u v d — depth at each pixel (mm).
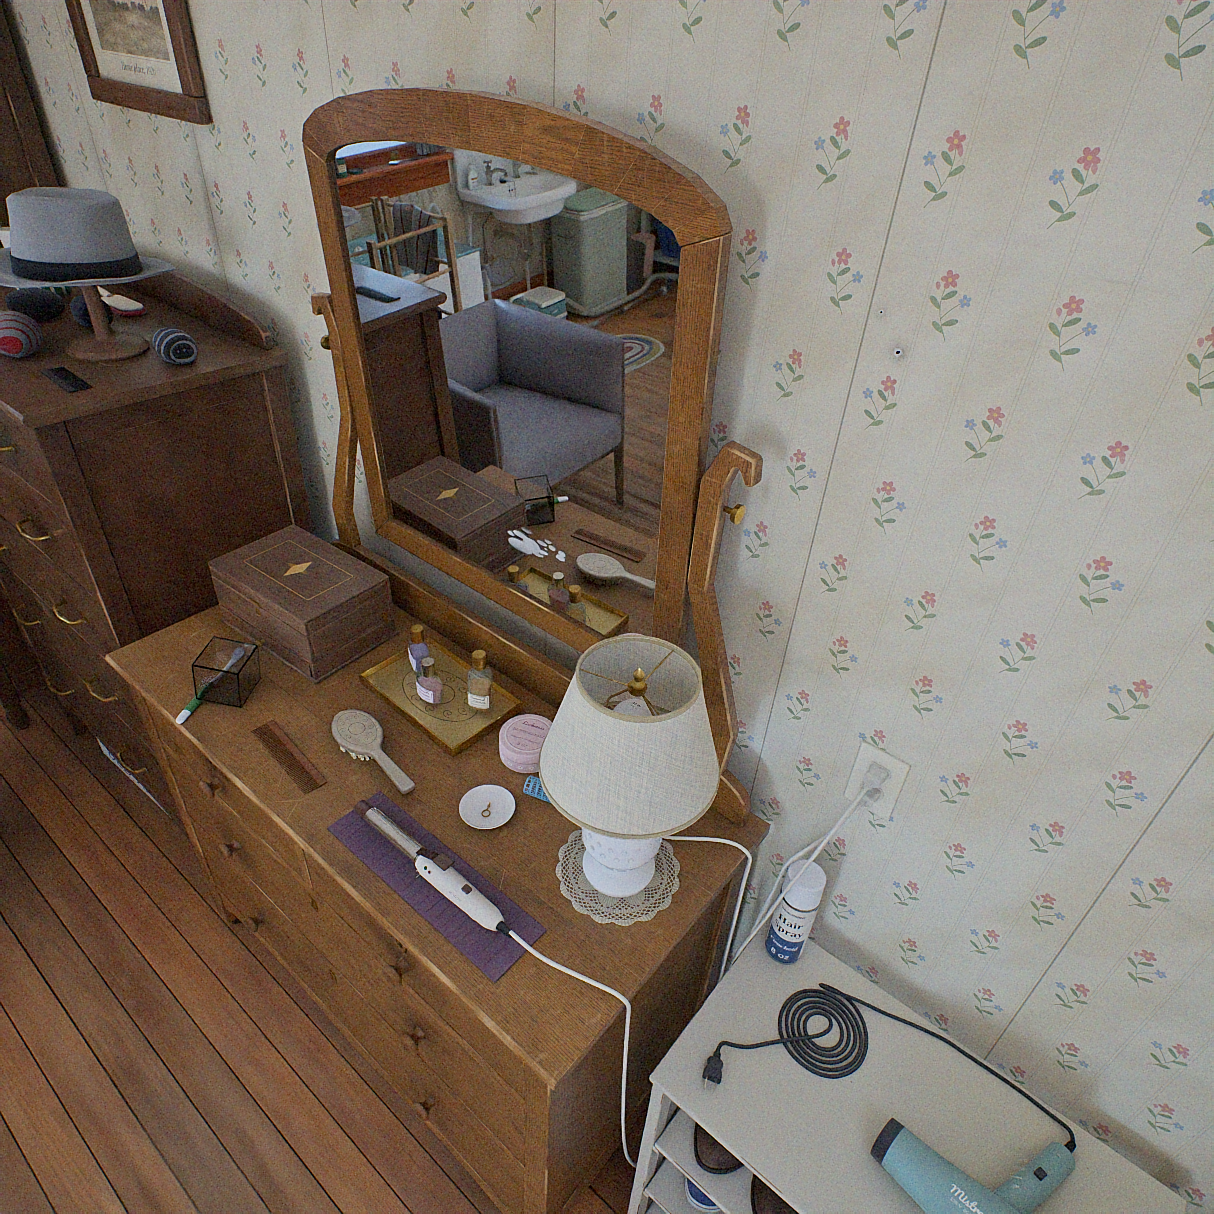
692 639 1232
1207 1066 977
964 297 784
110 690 1774
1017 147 706
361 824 1170
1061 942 1035
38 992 1780
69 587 1600
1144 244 678
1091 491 785
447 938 1035
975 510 866
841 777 1156
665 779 901
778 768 1232
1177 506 744
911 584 953
